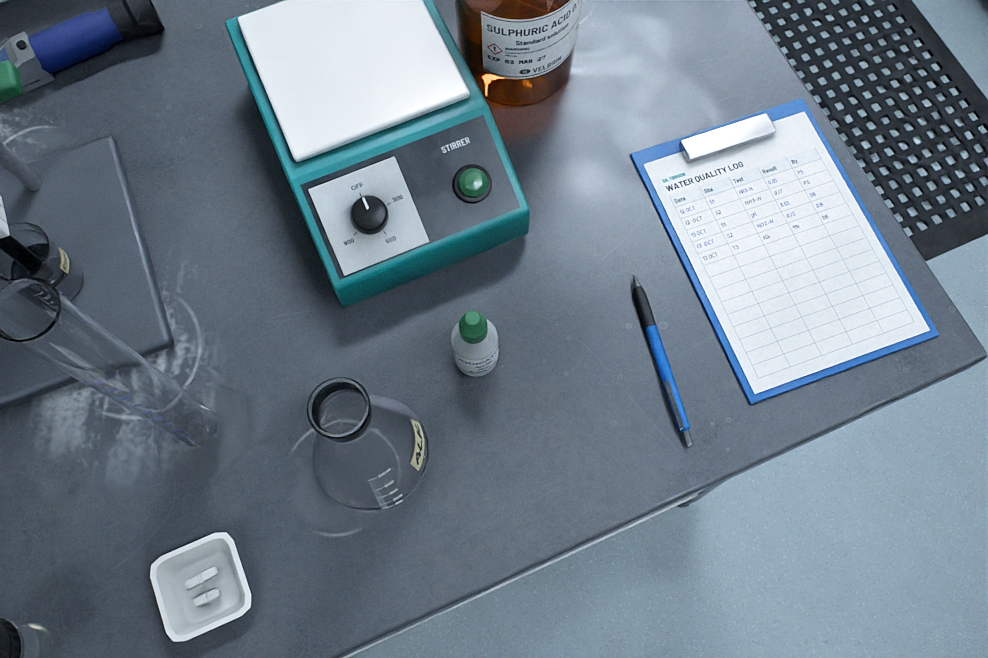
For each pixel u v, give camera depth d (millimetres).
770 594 1441
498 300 664
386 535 603
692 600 1439
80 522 609
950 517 1480
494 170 635
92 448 628
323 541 602
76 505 613
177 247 684
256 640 580
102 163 695
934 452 1520
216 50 750
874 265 665
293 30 651
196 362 650
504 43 642
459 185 622
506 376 642
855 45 1814
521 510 608
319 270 675
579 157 707
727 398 634
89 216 679
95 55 750
